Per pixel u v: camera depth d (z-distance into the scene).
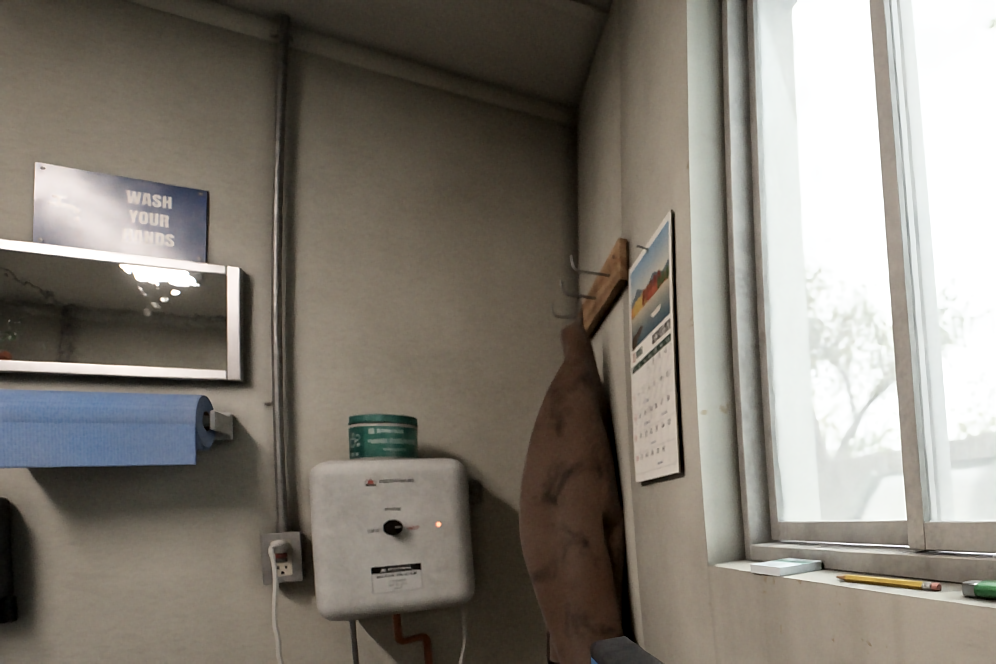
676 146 0.864
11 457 0.807
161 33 1.018
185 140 1.041
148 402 0.924
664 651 1.013
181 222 1.032
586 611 1.123
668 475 0.931
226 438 1.060
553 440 1.152
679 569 0.910
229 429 1.062
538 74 1.426
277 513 1.097
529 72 1.414
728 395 0.846
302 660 1.125
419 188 1.322
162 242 1.013
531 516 1.150
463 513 1.182
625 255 1.091
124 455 0.896
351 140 1.231
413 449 1.183
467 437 1.371
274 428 1.102
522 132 1.485
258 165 1.119
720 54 0.863
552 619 1.137
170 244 1.021
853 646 0.521
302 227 1.167
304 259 1.168
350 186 1.228
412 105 1.315
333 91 1.209
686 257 0.831
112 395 0.900
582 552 1.129
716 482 0.824
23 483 0.880
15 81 0.888
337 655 1.166
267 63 1.130
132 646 0.957
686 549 0.876
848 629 0.526
